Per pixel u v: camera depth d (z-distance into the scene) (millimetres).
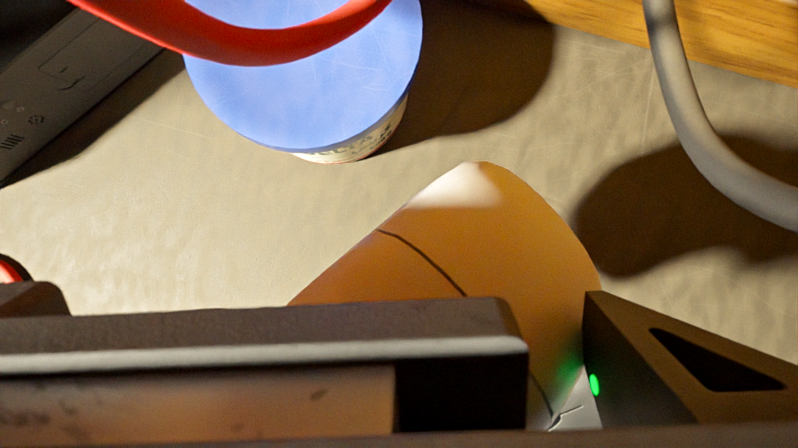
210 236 278
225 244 278
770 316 269
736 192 80
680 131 98
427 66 281
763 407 58
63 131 280
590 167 275
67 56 239
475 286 88
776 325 268
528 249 97
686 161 274
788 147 273
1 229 282
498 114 278
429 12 282
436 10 282
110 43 251
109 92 280
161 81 284
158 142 282
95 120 284
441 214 96
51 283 53
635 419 74
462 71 280
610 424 85
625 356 77
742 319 269
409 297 84
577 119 277
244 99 200
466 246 92
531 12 274
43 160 283
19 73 228
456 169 114
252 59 76
